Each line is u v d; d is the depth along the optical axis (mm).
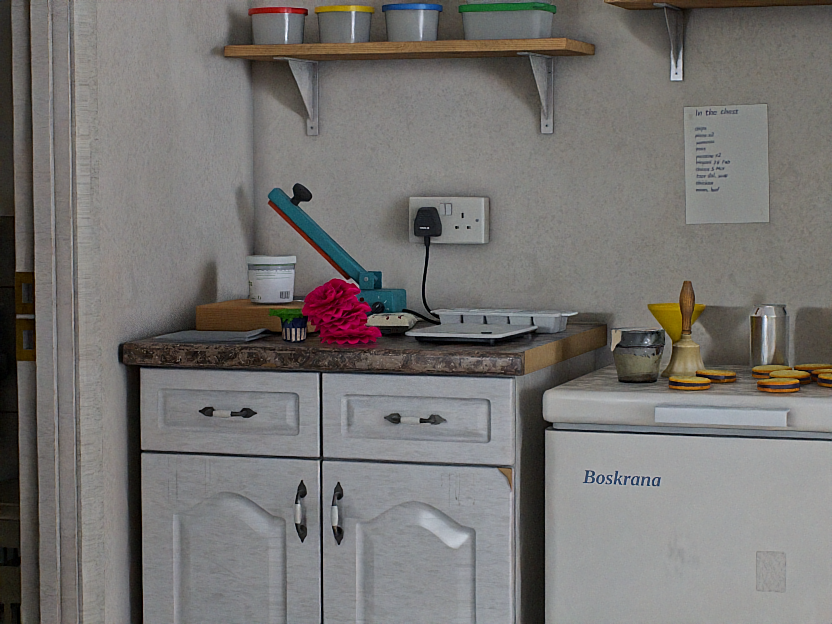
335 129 4057
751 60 3803
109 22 3518
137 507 3653
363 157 4043
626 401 3316
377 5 4014
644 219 3883
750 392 3309
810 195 3787
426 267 3966
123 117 3574
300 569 3508
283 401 3500
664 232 3873
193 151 3847
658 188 3871
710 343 3861
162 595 3589
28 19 3399
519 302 3967
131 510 3631
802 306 3805
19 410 3453
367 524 3472
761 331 3598
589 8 3888
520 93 3939
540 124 3932
